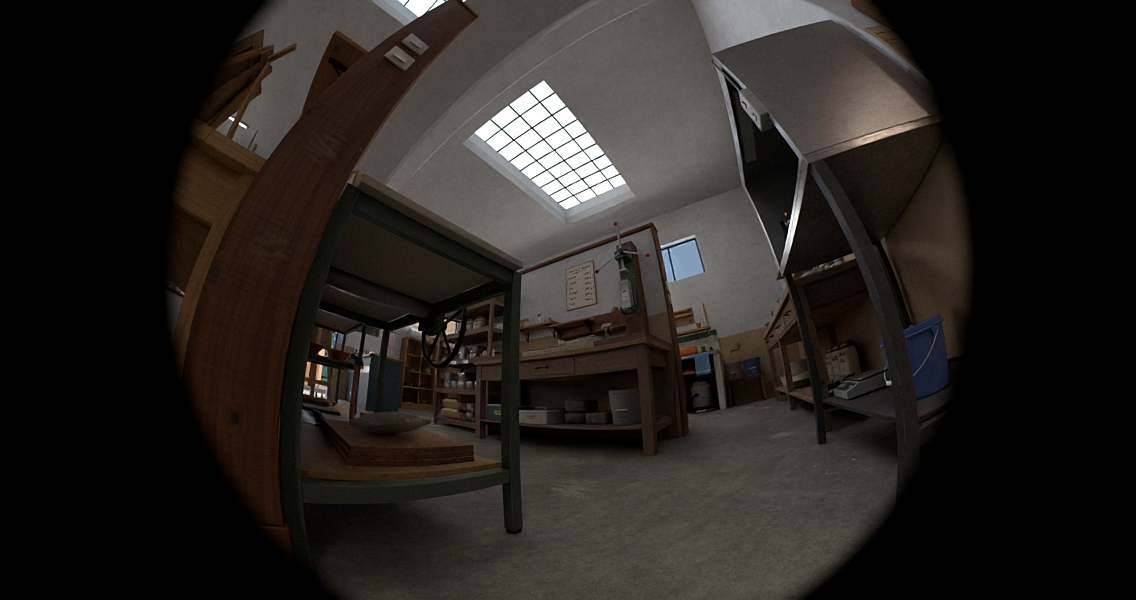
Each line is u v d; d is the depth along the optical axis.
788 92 0.576
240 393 0.175
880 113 0.369
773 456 0.846
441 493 0.446
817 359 1.028
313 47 1.744
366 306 1.234
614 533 0.527
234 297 0.203
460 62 2.561
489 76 2.525
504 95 3.069
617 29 2.313
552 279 3.344
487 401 2.634
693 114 3.326
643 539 0.473
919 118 0.274
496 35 2.319
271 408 0.210
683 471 0.997
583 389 2.570
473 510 0.665
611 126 3.597
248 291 0.226
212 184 0.202
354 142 0.434
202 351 0.138
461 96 2.931
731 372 3.439
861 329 1.215
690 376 4.071
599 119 3.489
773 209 1.297
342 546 0.266
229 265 0.202
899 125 0.326
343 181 0.406
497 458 1.486
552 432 2.565
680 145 3.869
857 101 0.421
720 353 3.863
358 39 1.920
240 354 0.193
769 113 0.605
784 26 0.870
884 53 0.347
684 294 4.659
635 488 0.881
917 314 0.592
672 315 2.408
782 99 0.584
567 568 0.370
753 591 0.178
